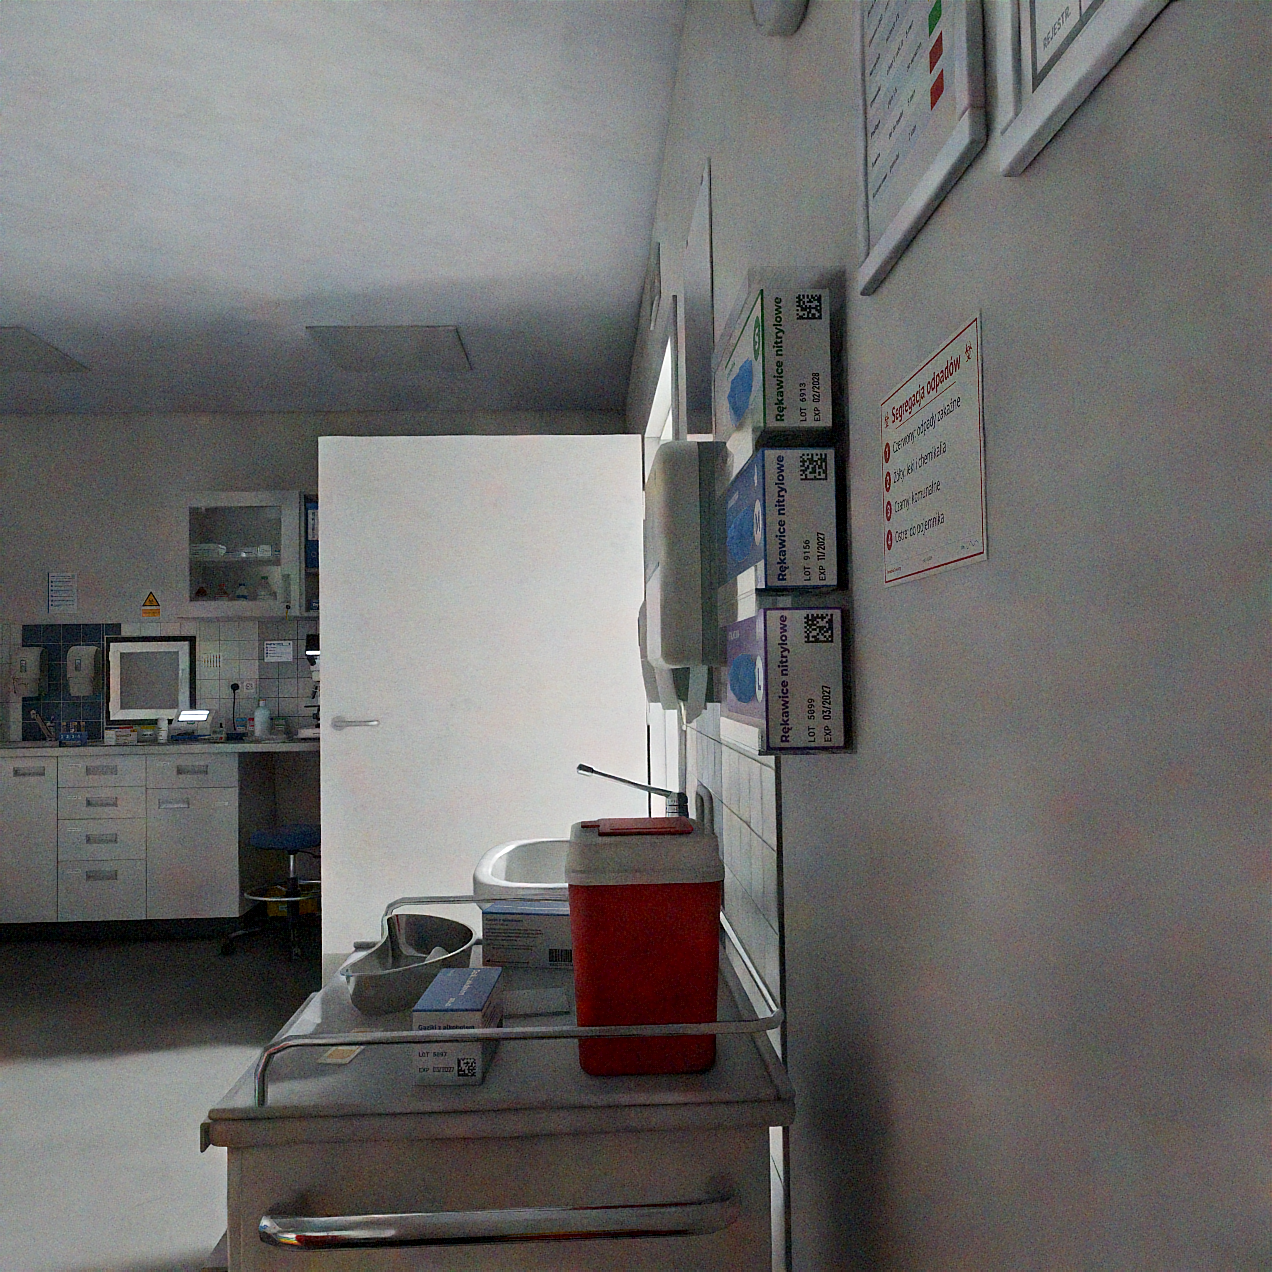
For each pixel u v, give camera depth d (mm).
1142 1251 451
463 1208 789
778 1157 1286
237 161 2844
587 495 3654
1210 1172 400
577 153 2832
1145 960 445
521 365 4761
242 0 2170
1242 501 374
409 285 3765
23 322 4081
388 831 3585
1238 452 376
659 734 3694
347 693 3595
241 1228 782
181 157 2817
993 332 597
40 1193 2455
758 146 1361
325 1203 785
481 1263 789
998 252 589
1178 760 418
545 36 2311
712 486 1356
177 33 2277
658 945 832
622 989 831
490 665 3619
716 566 1353
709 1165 799
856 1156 938
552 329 4272
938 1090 713
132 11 2200
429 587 3619
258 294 3827
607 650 3639
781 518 925
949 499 670
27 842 4807
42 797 4817
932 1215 730
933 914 718
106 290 3763
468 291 3834
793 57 1133
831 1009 1026
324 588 3603
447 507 3631
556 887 1748
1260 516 365
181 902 4828
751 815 1457
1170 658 422
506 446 3647
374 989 986
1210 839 397
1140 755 446
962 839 660
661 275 2994
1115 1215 474
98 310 3963
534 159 2861
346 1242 697
